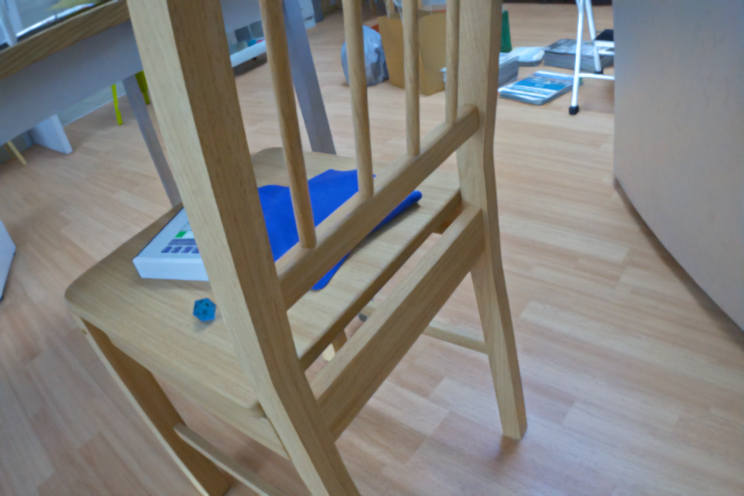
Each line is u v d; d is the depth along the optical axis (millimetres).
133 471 886
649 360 874
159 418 687
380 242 534
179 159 251
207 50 216
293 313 468
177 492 836
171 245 568
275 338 336
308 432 394
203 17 207
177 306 511
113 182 2162
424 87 2192
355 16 311
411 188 443
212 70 222
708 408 759
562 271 1123
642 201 1133
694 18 740
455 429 853
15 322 1392
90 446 950
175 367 439
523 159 1576
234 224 270
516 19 3162
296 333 445
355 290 478
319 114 856
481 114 518
